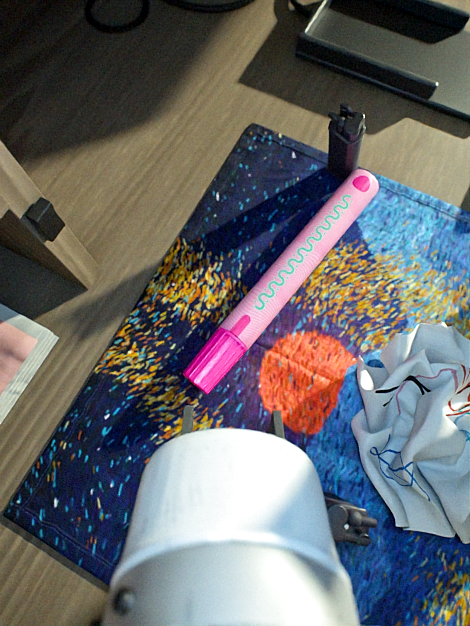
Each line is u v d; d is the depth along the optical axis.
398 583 0.228
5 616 0.226
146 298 0.279
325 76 0.344
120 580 0.116
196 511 0.130
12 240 0.255
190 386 0.263
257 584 0.100
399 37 0.346
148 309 0.278
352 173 0.289
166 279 0.285
